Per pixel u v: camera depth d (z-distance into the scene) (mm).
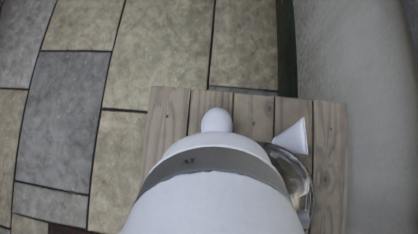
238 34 1426
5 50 1369
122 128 1289
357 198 533
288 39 1201
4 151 1229
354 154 573
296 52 1083
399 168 403
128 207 1203
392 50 441
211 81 1359
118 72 1353
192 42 1405
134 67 1362
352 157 581
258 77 1373
